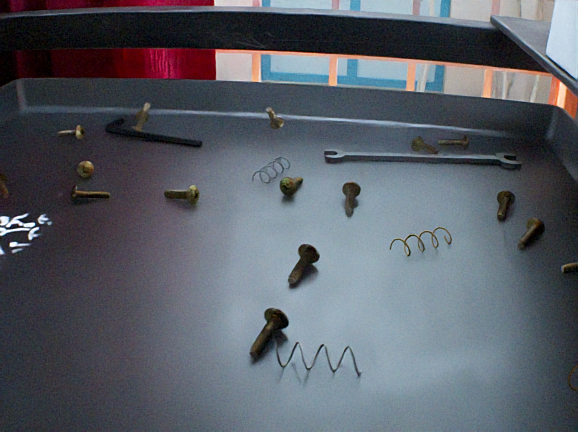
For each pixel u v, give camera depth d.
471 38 0.563
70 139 0.553
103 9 0.613
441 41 0.568
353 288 0.341
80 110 0.631
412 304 0.328
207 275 0.350
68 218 0.409
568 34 0.340
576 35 0.326
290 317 0.315
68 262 0.357
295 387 0.268
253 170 0.490
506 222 0.418
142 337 0.296
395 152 0.535
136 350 0.287
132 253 0.369
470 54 0.570
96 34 0.606
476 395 0.263
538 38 0.468
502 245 0.388
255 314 0.317
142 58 0.728
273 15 0.578
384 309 0.323
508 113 0.581
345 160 0.514
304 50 0.590
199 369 0.277
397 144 0.554
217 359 0.284
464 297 0.334
